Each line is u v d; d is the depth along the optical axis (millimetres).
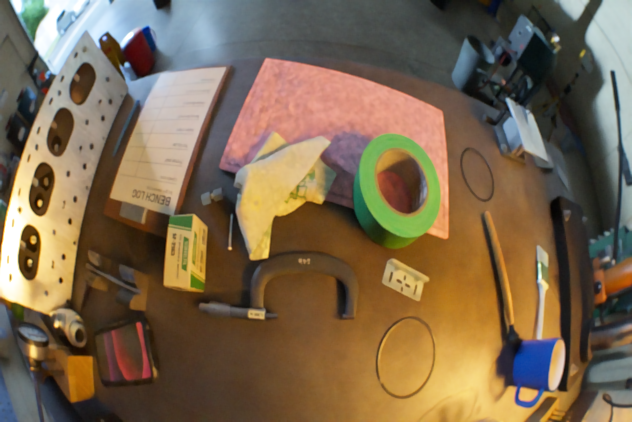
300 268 277
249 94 368
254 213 277
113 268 268
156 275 272
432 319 268
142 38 1411
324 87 375
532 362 187
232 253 289
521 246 301
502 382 227
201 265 269
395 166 312
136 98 385
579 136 1871
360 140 342
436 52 1839
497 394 221
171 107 363
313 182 291
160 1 2138
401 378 244
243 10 1960
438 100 391
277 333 261
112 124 364
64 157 221
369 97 372
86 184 294
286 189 281
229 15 1936
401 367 249
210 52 1718
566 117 1922
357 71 399
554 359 166
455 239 303
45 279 162
